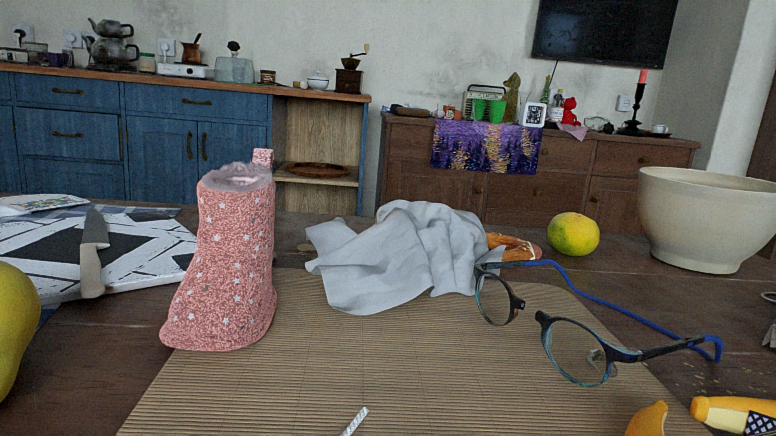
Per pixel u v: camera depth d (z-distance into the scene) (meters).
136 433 0.240
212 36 2.493
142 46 2.483
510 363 0.333
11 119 2.073
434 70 2.610
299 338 0.340
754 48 2.167
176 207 0.647
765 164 2.213
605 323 0.418
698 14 2.431
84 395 0.271
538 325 0.392
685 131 2.471
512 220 2.377
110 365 0.299
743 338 0.414
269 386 0.285
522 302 0.350
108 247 0.458
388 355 0.329
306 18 2.501
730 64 2.203
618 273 0.546
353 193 2.744
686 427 0.282
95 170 2.153
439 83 2.630
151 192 2.201
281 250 0.523
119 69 2.247
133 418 0.249
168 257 0.449
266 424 0.254
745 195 0.511
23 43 2.444
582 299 0.465
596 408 0.292
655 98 2.727
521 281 0.497
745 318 0.455
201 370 0.294
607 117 2.742
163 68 2.232
